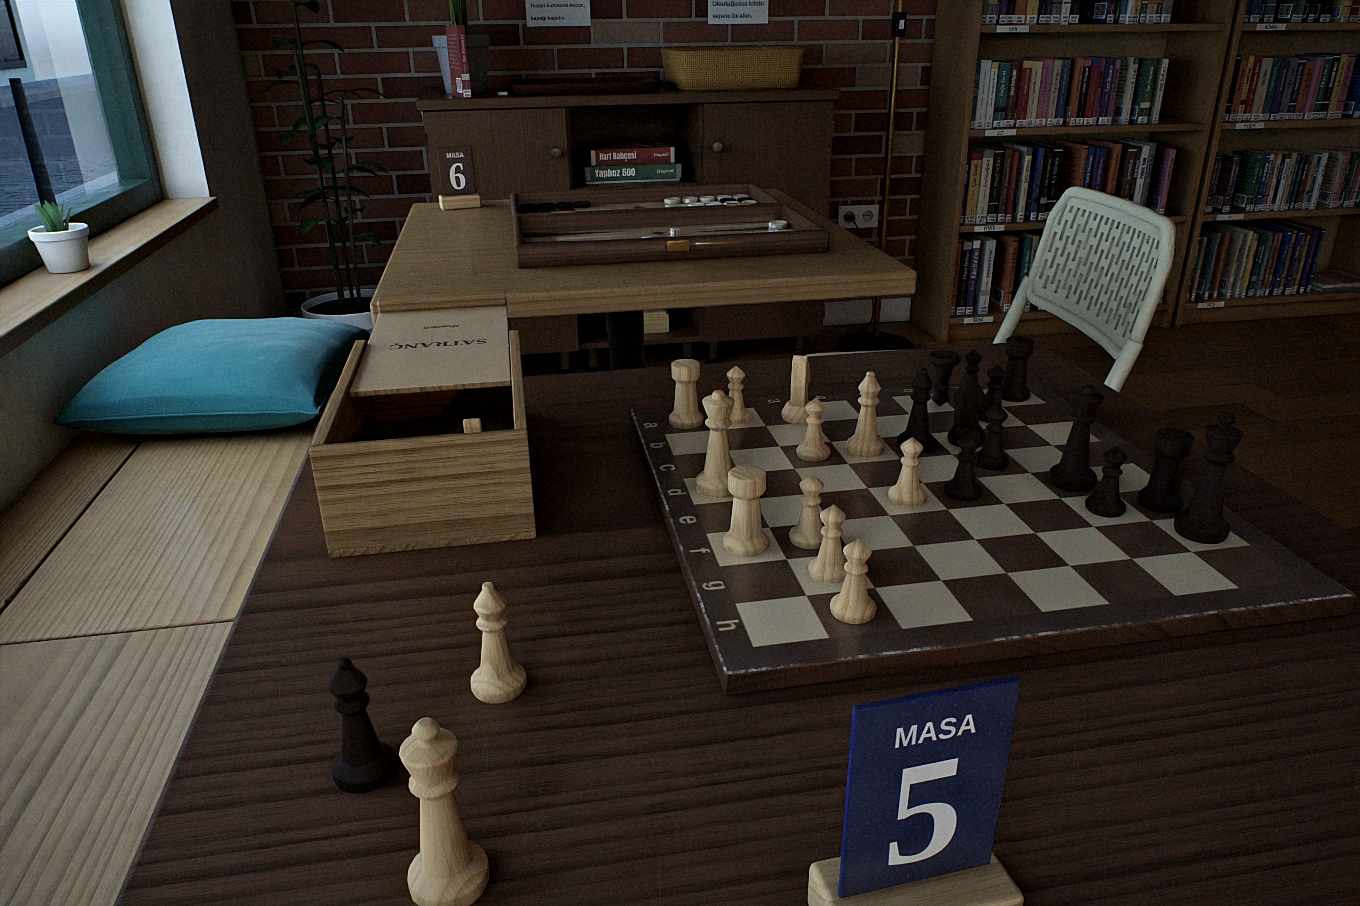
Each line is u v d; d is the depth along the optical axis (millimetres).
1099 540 585
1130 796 412
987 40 3264
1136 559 564
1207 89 3200
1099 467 679
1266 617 522
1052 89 3108
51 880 781
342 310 2946
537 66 3054
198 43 2496
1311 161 3386
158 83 2361
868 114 3305
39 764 905
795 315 3110
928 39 3241
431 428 781
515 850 389
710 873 378
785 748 442
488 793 418
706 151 2847
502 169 2764
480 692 472
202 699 479
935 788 329
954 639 494
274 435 1625
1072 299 1771
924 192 3413
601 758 438
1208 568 554
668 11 3058
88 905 759
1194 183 3304
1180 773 424
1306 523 630
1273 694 472
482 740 449
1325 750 436
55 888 774
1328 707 463
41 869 791
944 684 483
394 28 2938
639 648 514
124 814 847
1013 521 609
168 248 2156
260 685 488
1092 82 3117
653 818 404
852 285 1254
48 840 820
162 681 1019
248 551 1269
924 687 481
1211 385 2977
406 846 392
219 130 2622
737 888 371
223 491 1432
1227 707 464
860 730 309
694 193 1729
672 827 400
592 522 643
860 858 334
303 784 424
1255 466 2443
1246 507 652
